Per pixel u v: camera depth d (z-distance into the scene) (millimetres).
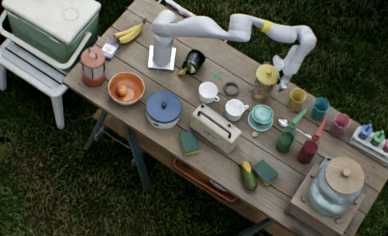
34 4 3579
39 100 4103
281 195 3145
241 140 3254
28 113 4058
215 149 3222
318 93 4289
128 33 3422
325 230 2998
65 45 3548
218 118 3152
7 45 3859
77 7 3595
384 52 4508
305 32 2975
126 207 3869
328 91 4334
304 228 3083
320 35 4517
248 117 3299
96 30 3755
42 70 3807
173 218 3864
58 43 3562
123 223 3825
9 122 3985
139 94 3291
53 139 4012
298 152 3252
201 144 3226
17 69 3794
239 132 3128
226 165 3189
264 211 3103
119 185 3924
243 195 3129
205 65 3425
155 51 3300
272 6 4586
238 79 3405
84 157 3963
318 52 4461
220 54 3462
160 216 3863
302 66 4361
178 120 3264
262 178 3141
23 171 3911
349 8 4581
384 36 4567
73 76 3329
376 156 3275
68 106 4123
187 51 3453
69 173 3930
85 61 3159
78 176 3927
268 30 2904
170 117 3190
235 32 2839
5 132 4006
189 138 3198
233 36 2847
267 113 3240
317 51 4464
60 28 3527
